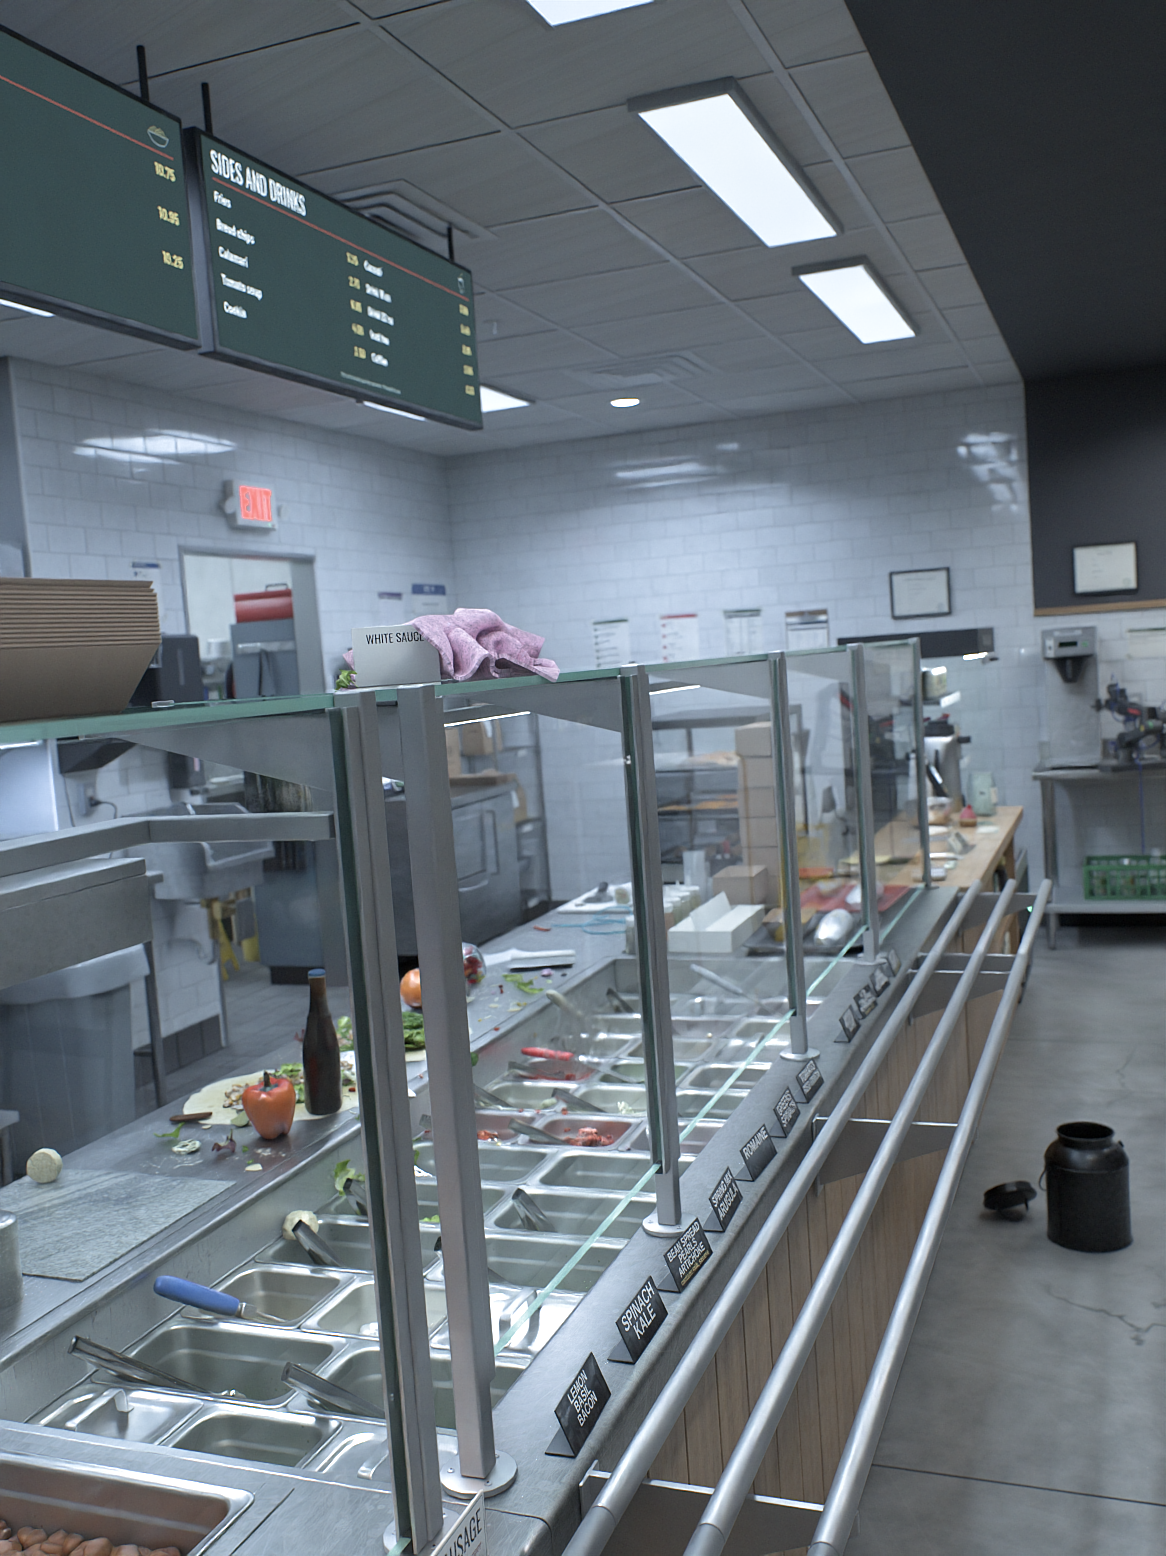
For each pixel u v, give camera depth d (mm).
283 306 3066
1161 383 6843
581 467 7938
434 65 2862
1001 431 7126
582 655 8051
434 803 1178
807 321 5393
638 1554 1231
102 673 953
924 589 7328
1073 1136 3655
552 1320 1712
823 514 7485
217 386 5818
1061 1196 3522
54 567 5209
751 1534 1191
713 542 7712
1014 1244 3572
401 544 7689
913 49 2949
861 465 7389
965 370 6643
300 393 6084
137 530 5651
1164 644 6957
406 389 3577
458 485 8216
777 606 7623
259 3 2549
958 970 3129
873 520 7396
